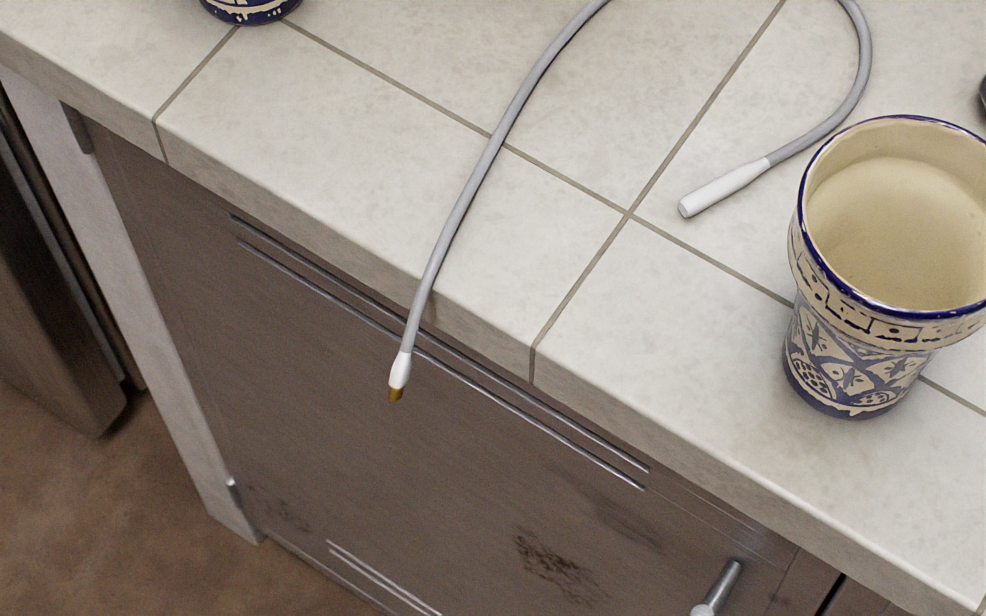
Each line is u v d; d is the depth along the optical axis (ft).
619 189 2.230
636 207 2.217
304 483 3.907
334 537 4.177
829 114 2.287
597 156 2.256
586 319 2.137
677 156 2.255
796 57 2.333
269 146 2.266
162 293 3.324
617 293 2.155
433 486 3.275
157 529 4.926
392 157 2.256
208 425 4.010
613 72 2.322
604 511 2.780
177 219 2.902
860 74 2.298
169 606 4.814
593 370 2.102
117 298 3.567
